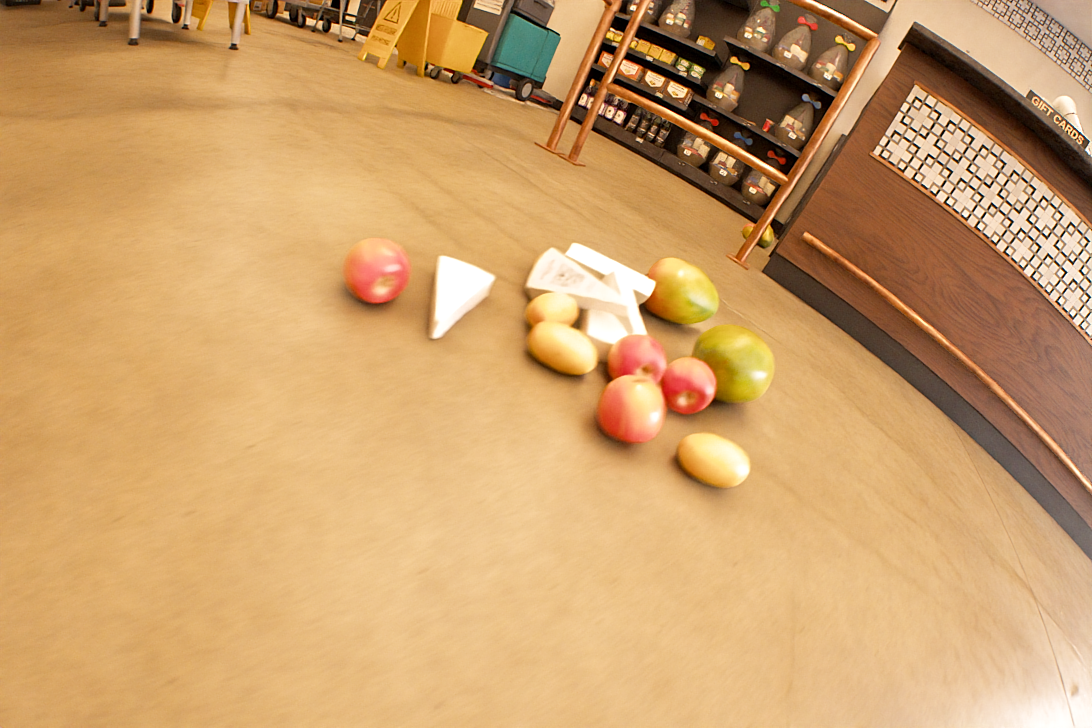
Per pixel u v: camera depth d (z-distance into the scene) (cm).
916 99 112.2
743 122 286.5
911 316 135.0
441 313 48.7
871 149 127.7
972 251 119.5
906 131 118.4
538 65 320.9
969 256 120.7
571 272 63.6
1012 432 127.7
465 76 283.7
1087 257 93.7
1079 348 103.9
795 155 277.0
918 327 139.4
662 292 74.0
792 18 261.0
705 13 291.9
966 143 108.0
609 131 342.0
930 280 131.7
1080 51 150.9
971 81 97.5
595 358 54.1
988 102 98.3
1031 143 94.3
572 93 166.4
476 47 251.1
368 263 46.0
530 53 303.9
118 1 191.7
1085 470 111.0
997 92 90.6
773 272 164.4
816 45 260.9
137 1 102.5
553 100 368.0
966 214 116.5
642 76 321.4
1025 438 124.9
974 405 134.6
